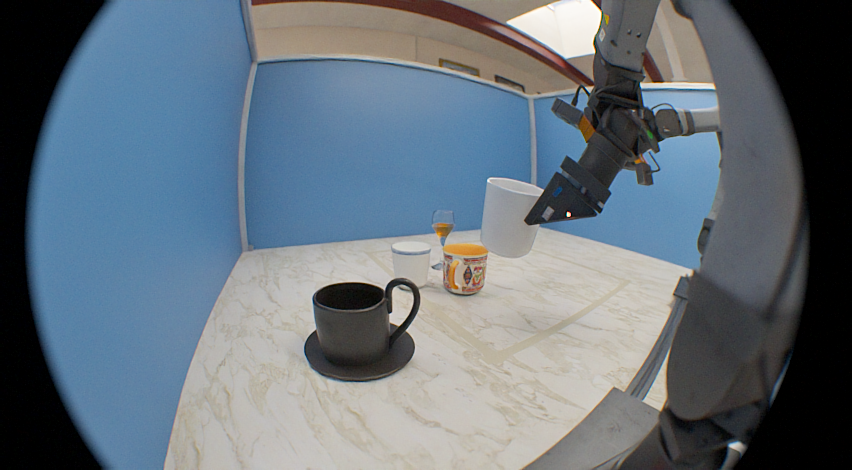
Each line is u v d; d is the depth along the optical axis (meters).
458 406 0.234
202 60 0.236
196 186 0.338
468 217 1.158
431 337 0.375
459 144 1.071
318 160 0.850
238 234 0.717
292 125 0.780
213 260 0.433
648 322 0.323
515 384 0.260
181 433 0.109
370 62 0.838
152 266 0.174
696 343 0.060
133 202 0.135
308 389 0.245
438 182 1.063
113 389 0.054
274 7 1.364
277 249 0.820
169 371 0.154
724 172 0.051
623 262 0.682
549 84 3.494
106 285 0.083
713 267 0.057
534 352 0.319
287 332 0.358
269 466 0.124
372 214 0.974
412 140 0.981
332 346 0.283
